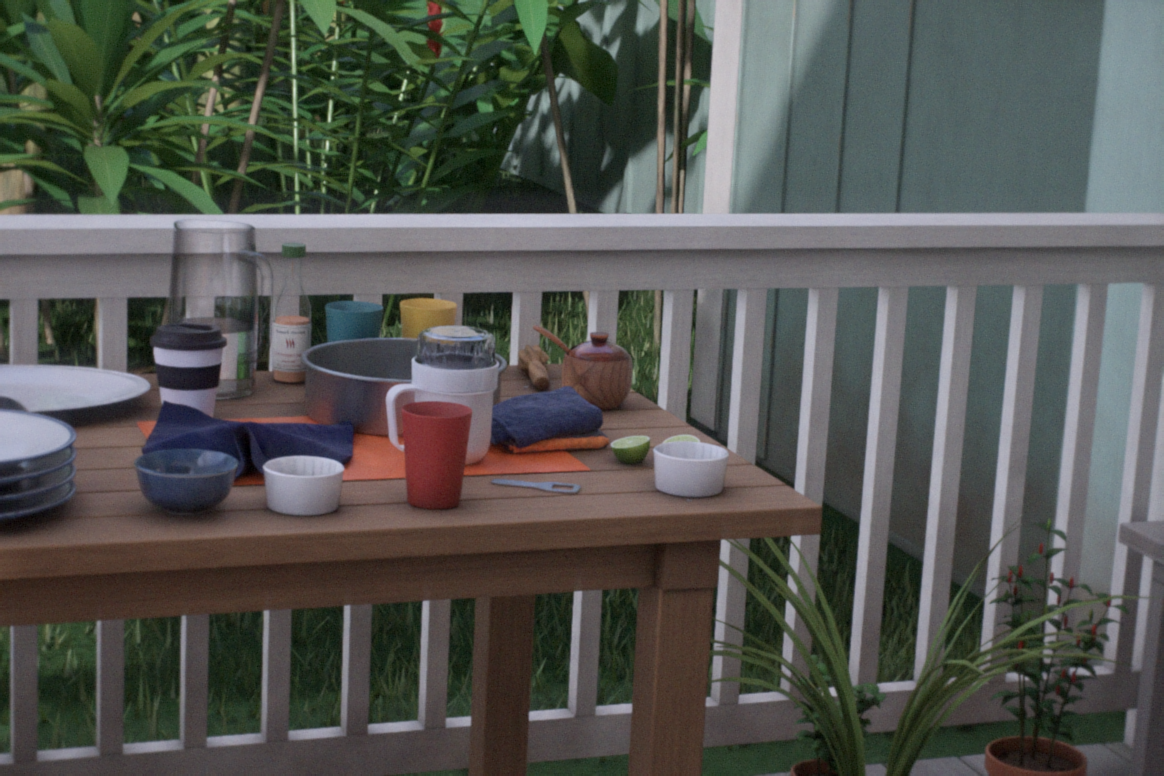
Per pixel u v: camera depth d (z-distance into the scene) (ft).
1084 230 12.172
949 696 9.986
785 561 10.881
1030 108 15.487
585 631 11.838
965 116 16.308
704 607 8.960
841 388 18.261
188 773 11.256
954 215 12.256
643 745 9.086
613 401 10.222
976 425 16.276
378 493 8.710
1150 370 12.679
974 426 16.303
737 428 11.886
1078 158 14.949
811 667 10.719
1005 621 12.714
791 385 19.129
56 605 8.139
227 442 8.998
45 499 8.217
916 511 17.144
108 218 10.685
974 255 12.131
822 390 12.004
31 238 10.299
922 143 16.909
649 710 9.016
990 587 12.713
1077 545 12.768
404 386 9.089
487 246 11.047
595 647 11.878
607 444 9.575
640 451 9.297
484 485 8.902
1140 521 12.878
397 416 9.536
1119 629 12.991
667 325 11.672
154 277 10.664
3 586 8.059
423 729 11.639
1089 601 10.785
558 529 8.491
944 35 16.560
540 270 11.311
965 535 16.464
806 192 18.765
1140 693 12.563
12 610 8.089
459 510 8.537
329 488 8.364
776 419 19.425
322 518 8.340
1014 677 12.876
